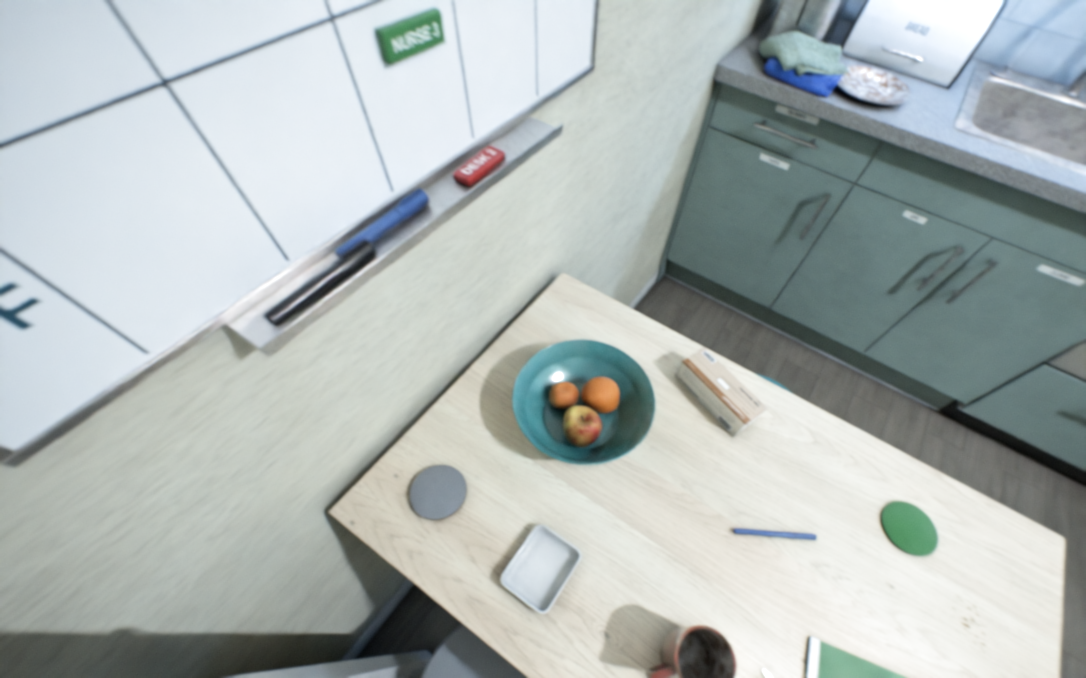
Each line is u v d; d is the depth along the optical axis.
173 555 0.518
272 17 0.326
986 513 0.767
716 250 1.728
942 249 1.284
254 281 0.418
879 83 1.217
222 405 0.471
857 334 1.643
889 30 1.228
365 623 1.161
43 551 0.394
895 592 0.691
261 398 0.509
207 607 0.613
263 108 0.351
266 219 0.398
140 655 0.554
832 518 0.747
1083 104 1.230
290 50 0.346
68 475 0.379
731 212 1.576
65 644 0.459
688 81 1.123
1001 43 1.300
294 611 0.819
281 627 0.809
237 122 0.341
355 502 0.714
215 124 0.330
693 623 0.651
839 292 1.563
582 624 0.642
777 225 1.514
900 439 1.679
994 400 1.523
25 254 0.281
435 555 0.679
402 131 0.471
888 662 0.640
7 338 0.294
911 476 0.796
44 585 0.410
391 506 0.714
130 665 0.549
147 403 0.404
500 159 0.564
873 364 1.771
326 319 0.530
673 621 0.651
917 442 1.677
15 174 0.261
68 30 0.250
